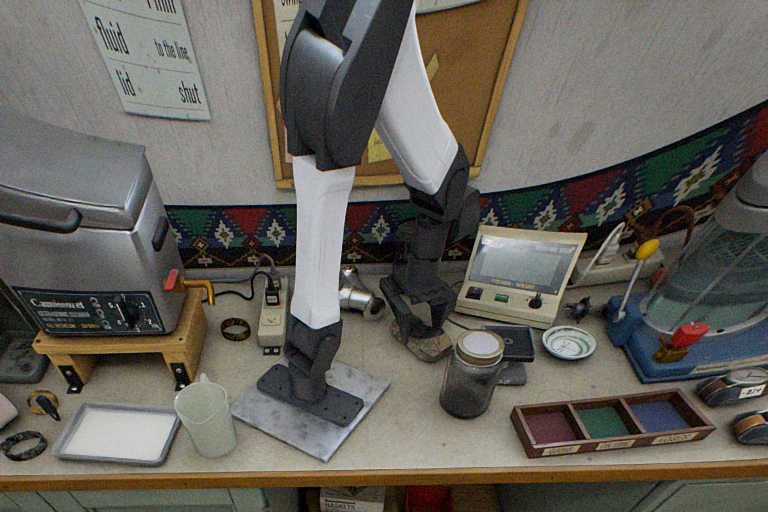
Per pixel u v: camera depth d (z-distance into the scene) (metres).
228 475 0.734
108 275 0.697
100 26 0.799
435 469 0.727
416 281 0.807
